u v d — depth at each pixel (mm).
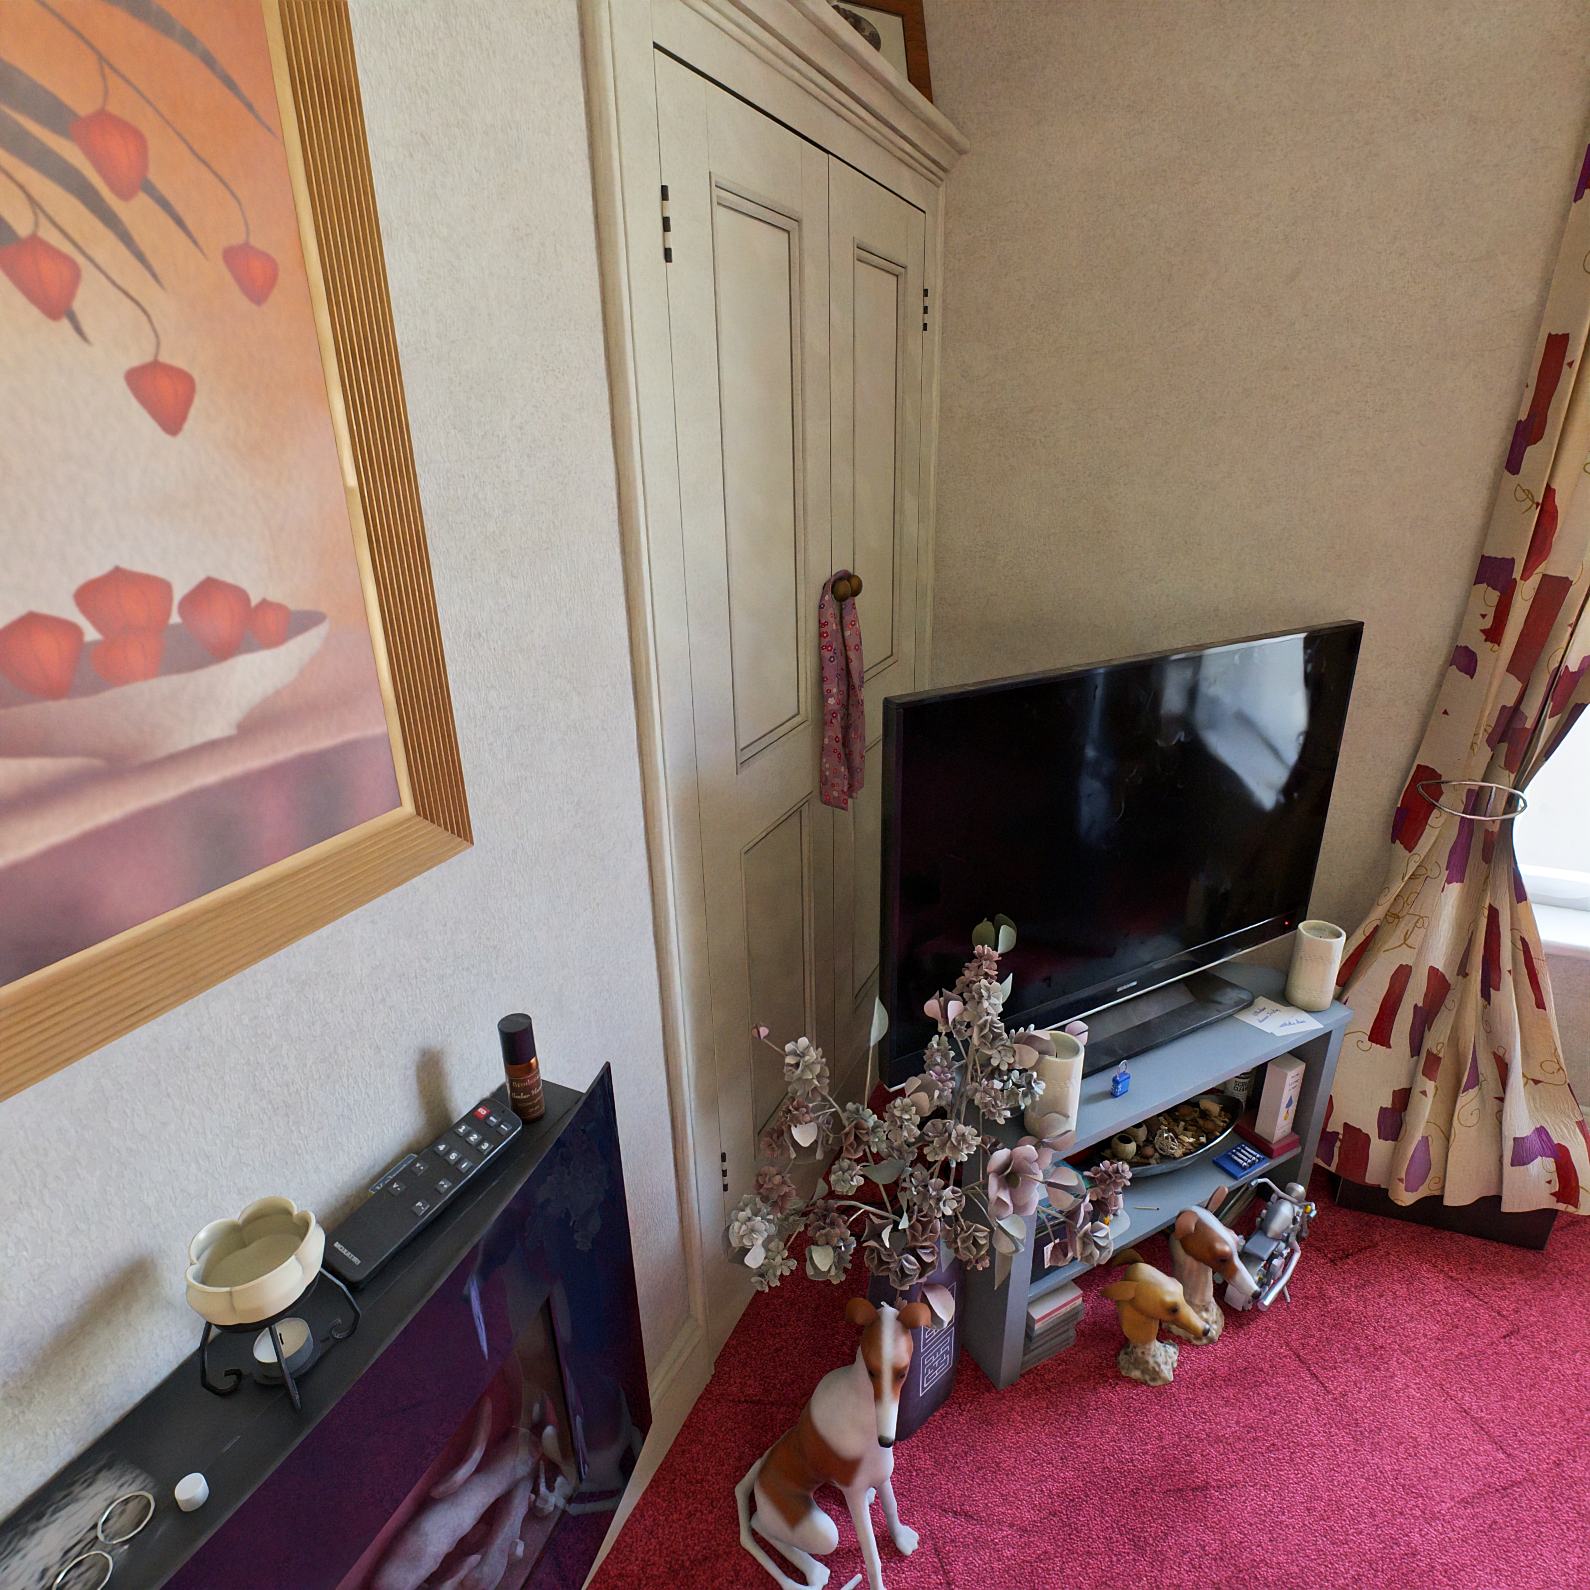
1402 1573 1274
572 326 944
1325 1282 1727
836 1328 1668
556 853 1038
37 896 554
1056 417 1912
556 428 944
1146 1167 1670
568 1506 993
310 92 633
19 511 519
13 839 539
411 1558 871
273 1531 613
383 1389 695
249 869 681
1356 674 1837
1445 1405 1497
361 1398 674
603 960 1151
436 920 885
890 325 1733
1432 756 1768
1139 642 1992
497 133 819
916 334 1836
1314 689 1653
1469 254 1550
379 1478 701
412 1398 726
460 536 847
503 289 852
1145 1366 1551
